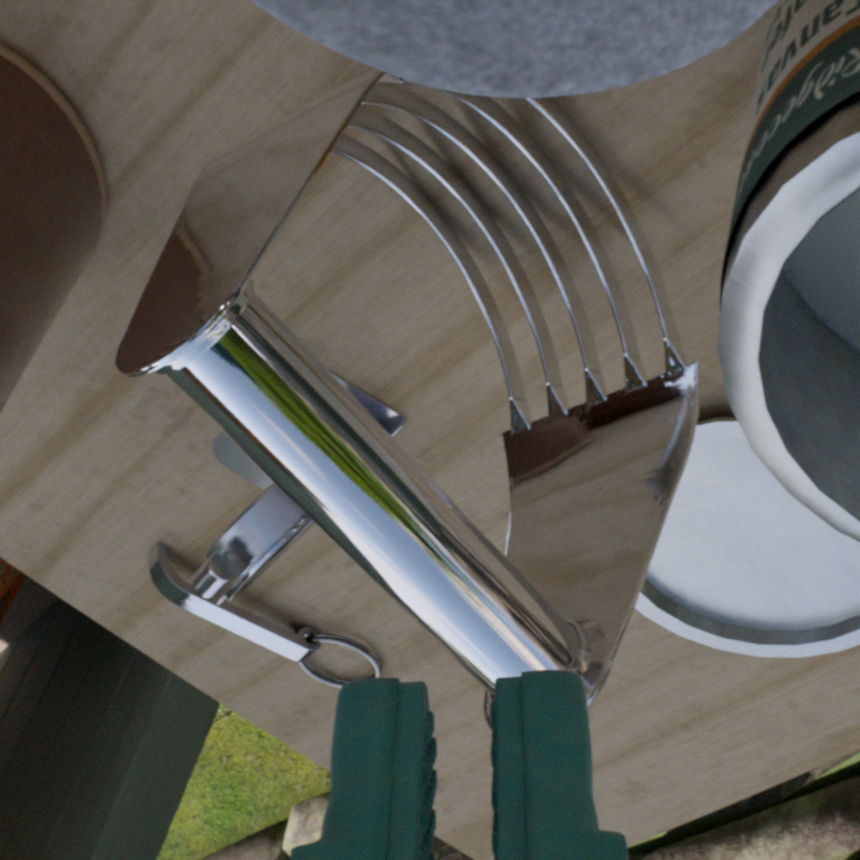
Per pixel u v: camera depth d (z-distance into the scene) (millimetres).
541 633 329
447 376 448
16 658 1781
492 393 448
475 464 470
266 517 438
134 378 482
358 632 543
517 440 407
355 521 307
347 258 427
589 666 335
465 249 411
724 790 556
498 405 451
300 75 389
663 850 1517
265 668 573
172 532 531
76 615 1644
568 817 177
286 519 437
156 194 428
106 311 465
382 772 188
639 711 535
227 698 594
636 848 1586
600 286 412
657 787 564
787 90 262
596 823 179
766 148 257
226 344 286
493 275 418
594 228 399
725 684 513
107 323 468
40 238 393
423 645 538
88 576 562
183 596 533
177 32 389
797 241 245
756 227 247
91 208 419
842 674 495
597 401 393
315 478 301
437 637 327
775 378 294
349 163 405
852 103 238
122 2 386
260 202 305
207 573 433
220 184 329
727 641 486
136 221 437
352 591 527
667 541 469
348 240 423
